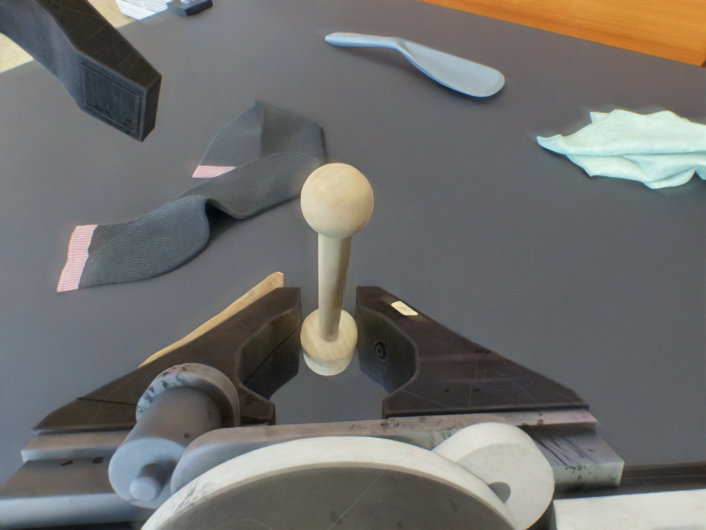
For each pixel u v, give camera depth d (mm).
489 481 50
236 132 450
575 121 438
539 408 77
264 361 114
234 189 388
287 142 431
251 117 465
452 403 77
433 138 430
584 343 273
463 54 550
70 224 372
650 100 457
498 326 284
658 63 509
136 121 125
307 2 703
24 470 63
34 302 317
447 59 512
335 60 557
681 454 227
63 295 320
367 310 127
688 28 560
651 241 326
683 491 67
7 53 2365
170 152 437
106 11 2731
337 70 538
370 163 408
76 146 453
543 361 266
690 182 368
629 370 260
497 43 567
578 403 78
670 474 71
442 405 77
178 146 444
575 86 484
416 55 519
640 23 590
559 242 330
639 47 610
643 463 225
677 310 285
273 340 119
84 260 339
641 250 321
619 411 244
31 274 336
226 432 52
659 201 355
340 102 486
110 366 279
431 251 331
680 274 305
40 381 274
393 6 672
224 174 398
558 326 282
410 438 52
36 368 281
